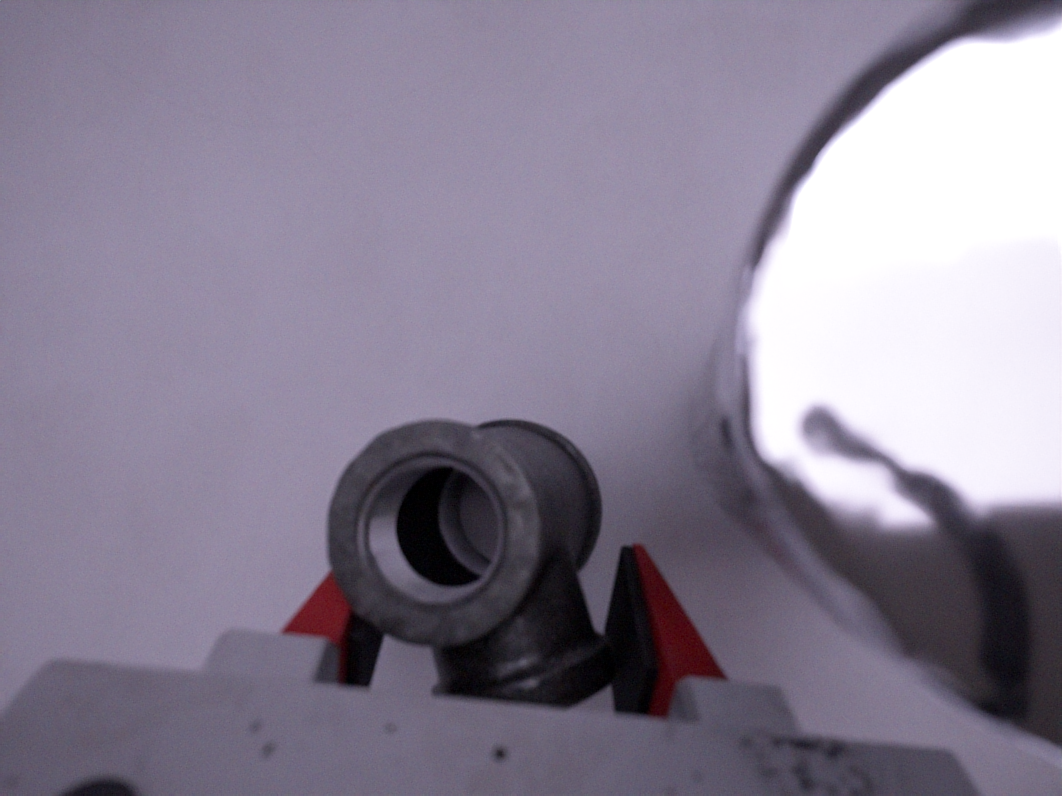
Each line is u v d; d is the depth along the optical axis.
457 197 0.168
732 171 0.158
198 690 0.070
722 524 0.152
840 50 0.156
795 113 0.157
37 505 0.179
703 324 0.156
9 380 0.183
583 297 0.161
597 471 0.157
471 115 0.169
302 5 0.178
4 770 0.060
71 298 0.182
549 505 0.116
